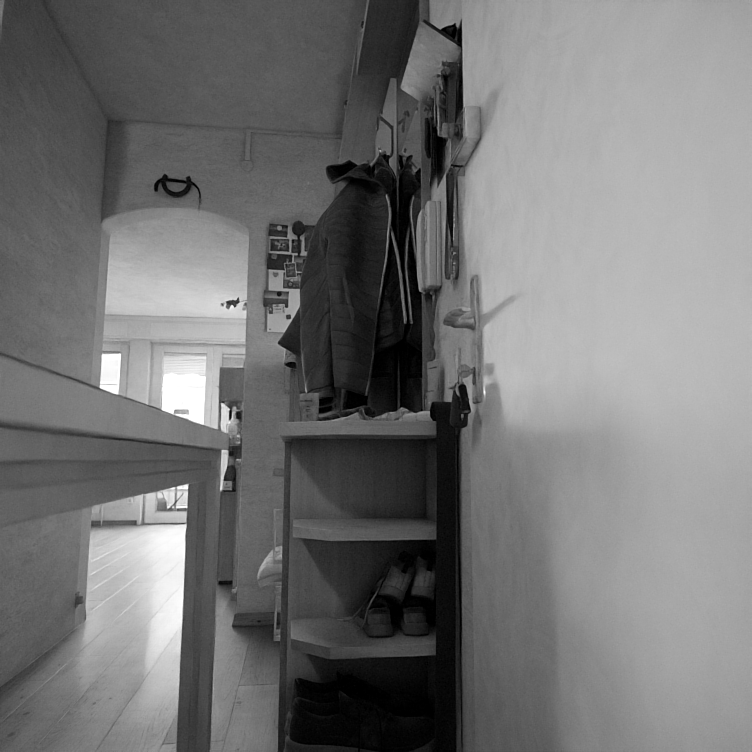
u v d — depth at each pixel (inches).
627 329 24.14
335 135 135.61
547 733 30.80
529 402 34.09
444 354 57.25
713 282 19.20
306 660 56.67
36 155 95.36
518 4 37.19
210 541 38.86
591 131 27.49
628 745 23.44
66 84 106.88
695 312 20.04
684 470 20.43
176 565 186.62
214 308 293.16
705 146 19.72
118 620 123.07
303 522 55.25
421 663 57.94
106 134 129.42
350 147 110.75
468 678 47.37
